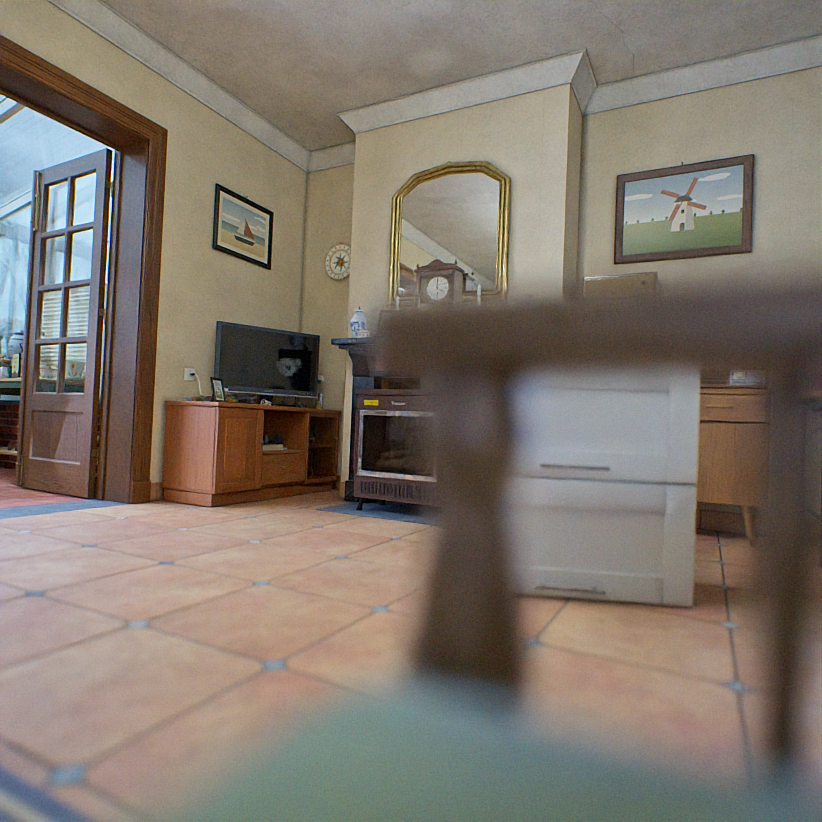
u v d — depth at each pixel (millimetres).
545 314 236
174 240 3540
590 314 229
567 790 153
